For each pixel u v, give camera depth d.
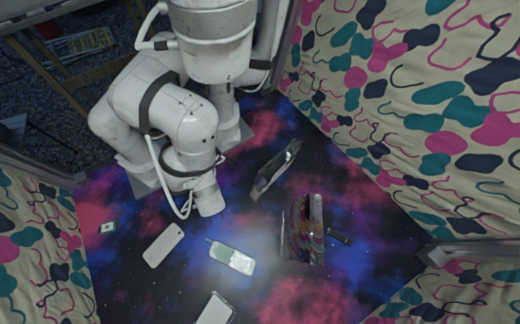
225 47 0.159
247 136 0.655
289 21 0.520
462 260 0.424
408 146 0.442
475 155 0.349
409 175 0.472
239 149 0.655
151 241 0.542
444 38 0.314
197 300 0.473
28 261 0.383
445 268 0.432
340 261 0.488
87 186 0.634
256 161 0.630
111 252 0.537
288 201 0.564
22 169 0.469
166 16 2.492
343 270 0.479
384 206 0.539
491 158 0.333
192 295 0.478
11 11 0.851
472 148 0.348
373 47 0.408
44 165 0.515
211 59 0.169
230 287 0.480
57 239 0.476
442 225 0.461
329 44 0.490
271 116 0.707
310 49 0.546
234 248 0.519
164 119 0.225
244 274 0.490
